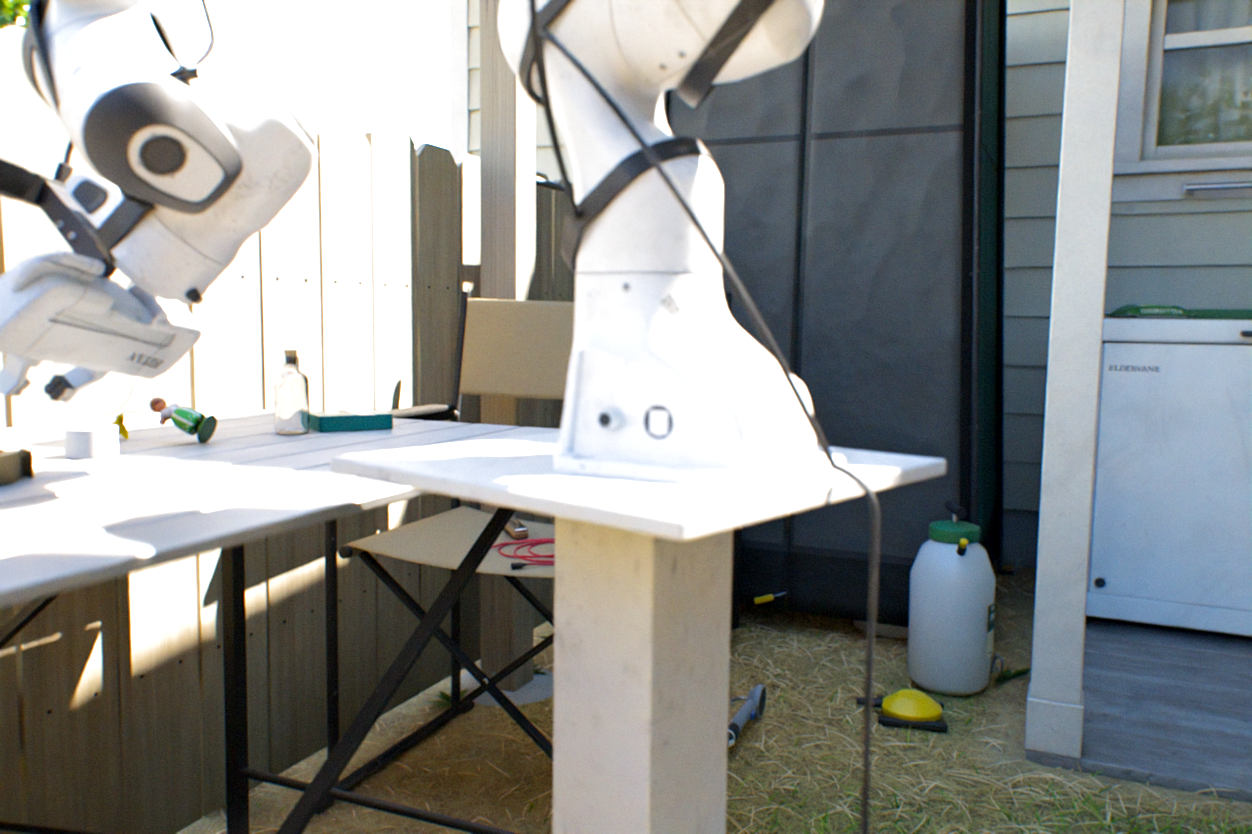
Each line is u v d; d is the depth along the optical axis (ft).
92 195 2.706
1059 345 6.311
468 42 13.743
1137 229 10.759
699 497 2.029
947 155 8.203
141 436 3.869
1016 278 11.270
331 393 6.139
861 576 8.631
